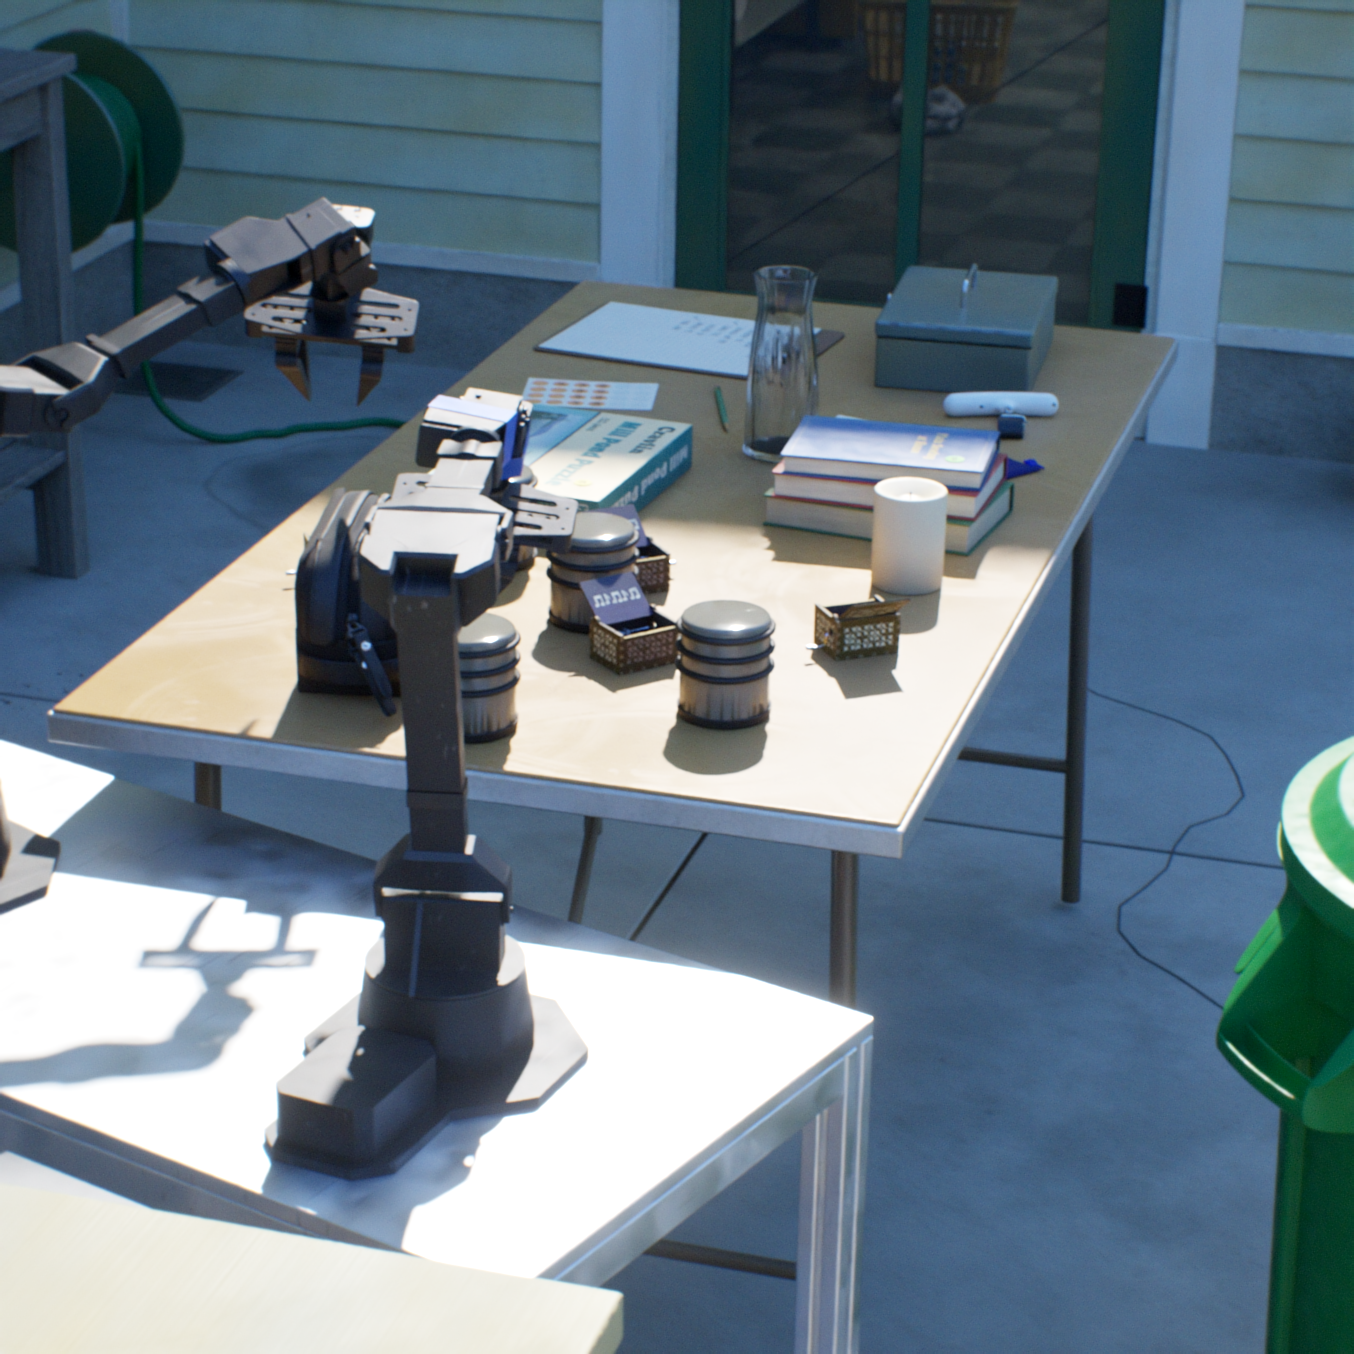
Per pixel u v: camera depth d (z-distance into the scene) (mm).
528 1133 2414
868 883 4254
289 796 4470
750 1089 2481
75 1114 2427
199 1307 1983
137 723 2851
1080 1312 3339
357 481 3449
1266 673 4953
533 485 3189
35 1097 2449
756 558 3256
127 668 2958
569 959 2673
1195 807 4495
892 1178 3574
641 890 4222
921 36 5846
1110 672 4944
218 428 5949
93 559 5308
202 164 6310
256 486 5657
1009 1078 3785
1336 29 5627
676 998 2614
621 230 6117
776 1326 3305
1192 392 5920
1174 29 5712
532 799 2764
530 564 3219
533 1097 2446
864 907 4189
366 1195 2330
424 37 6092
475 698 2799
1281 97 5695
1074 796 4121
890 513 3142
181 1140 2395
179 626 3056
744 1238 3456
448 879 2437
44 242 5010
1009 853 4347
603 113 6041
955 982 4003
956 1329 3306
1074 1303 3354
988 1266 3415
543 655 3007
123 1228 2064
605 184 6091
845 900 2876
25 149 4960
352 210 2948
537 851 4324
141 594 5167
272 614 3089
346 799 4464
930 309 3807
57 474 5157
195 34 6215
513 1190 2340
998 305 3829
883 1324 3312
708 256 6111
